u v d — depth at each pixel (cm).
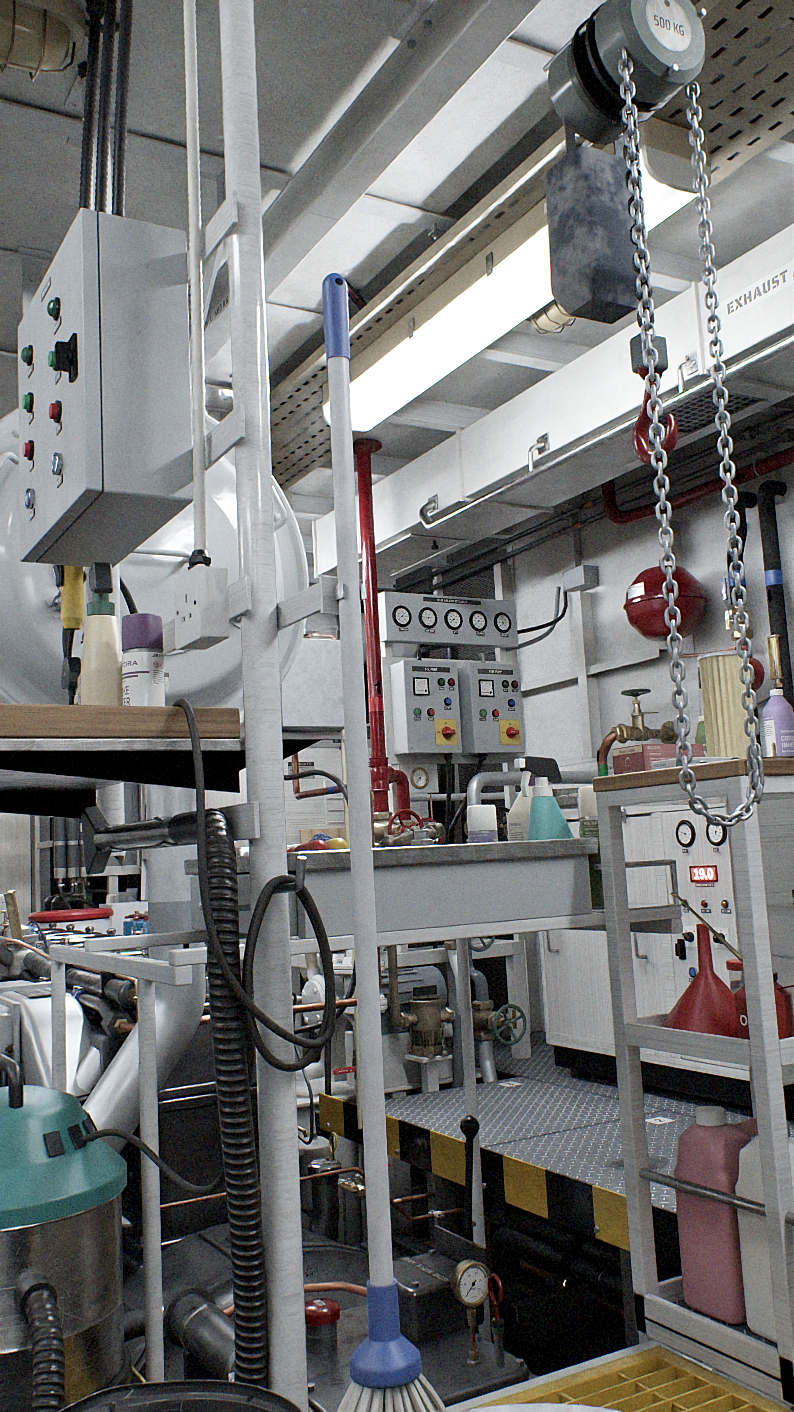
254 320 137.2
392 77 195.6
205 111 206.6
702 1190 165.3
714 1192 163.5
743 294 263.1
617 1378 163.1
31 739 119.8
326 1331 192.2
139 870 562.0
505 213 232.9
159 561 218.8
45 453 157.8
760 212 262.7
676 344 281.6
